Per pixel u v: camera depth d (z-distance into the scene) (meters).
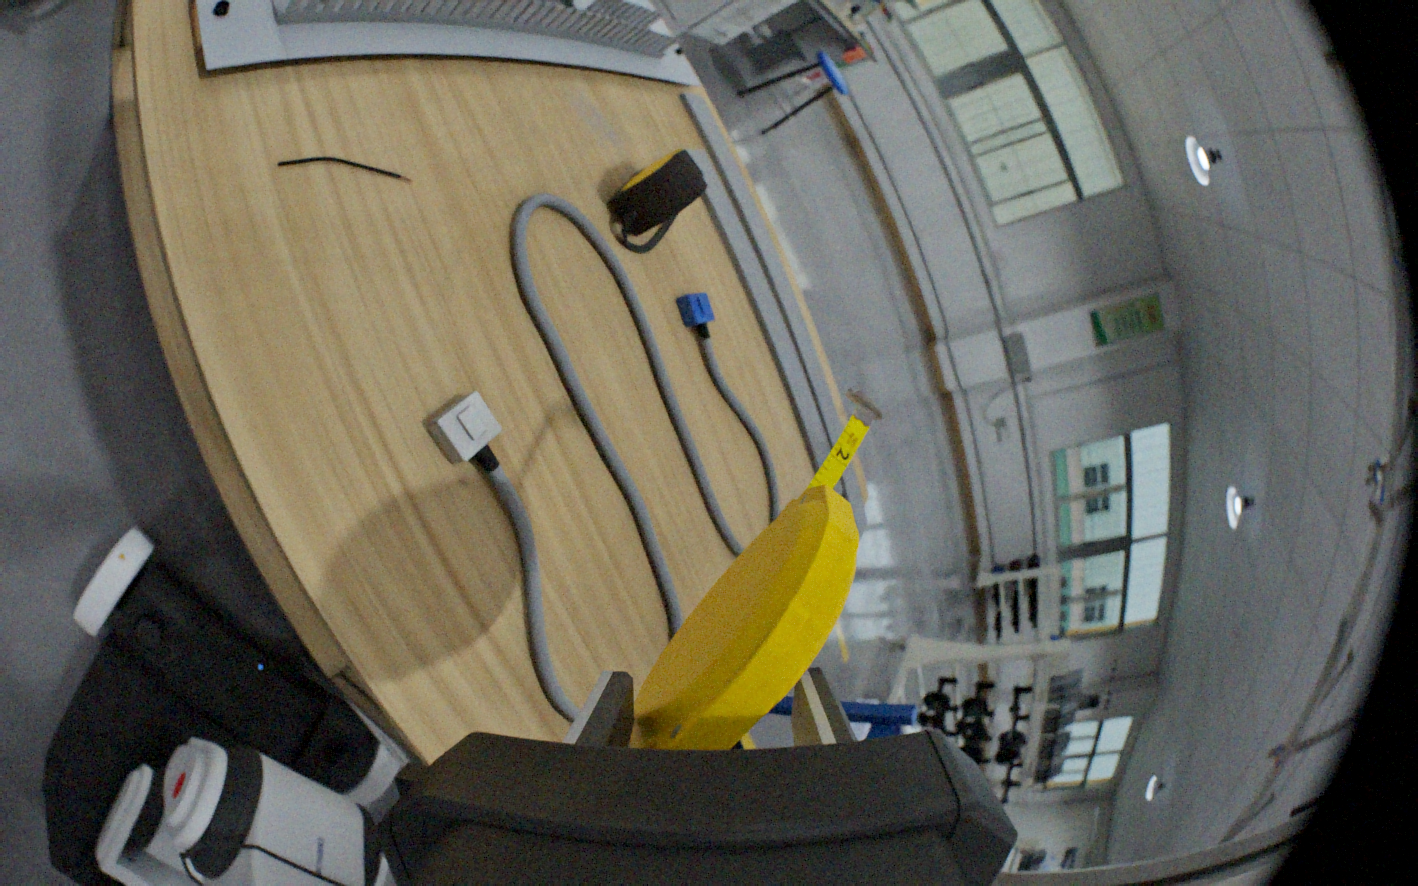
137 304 0.732
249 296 0.215
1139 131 2.302
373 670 0.221
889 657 2.753
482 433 0.272
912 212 4.650
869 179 4.800
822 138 3.892
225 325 0.205
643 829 0.063
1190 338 2.585
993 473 5.005
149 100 0.178
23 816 0.304
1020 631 4.719
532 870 0.056
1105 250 3.320
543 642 0.278
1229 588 1.769
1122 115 2.522
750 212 0.559
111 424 0.674
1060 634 4.346
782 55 3.058
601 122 0.424
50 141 0.574
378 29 0.269
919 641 2.713
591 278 0.374
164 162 0.186
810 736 0.105
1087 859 3.362
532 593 0.282
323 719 0.659
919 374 4.319
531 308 0.325
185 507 0.750
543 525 0.306
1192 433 2.852
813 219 3.075
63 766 0.358
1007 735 2.053
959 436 5.170
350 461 0.238
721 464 0.435
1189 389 2.820
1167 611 3.487
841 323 2.974
